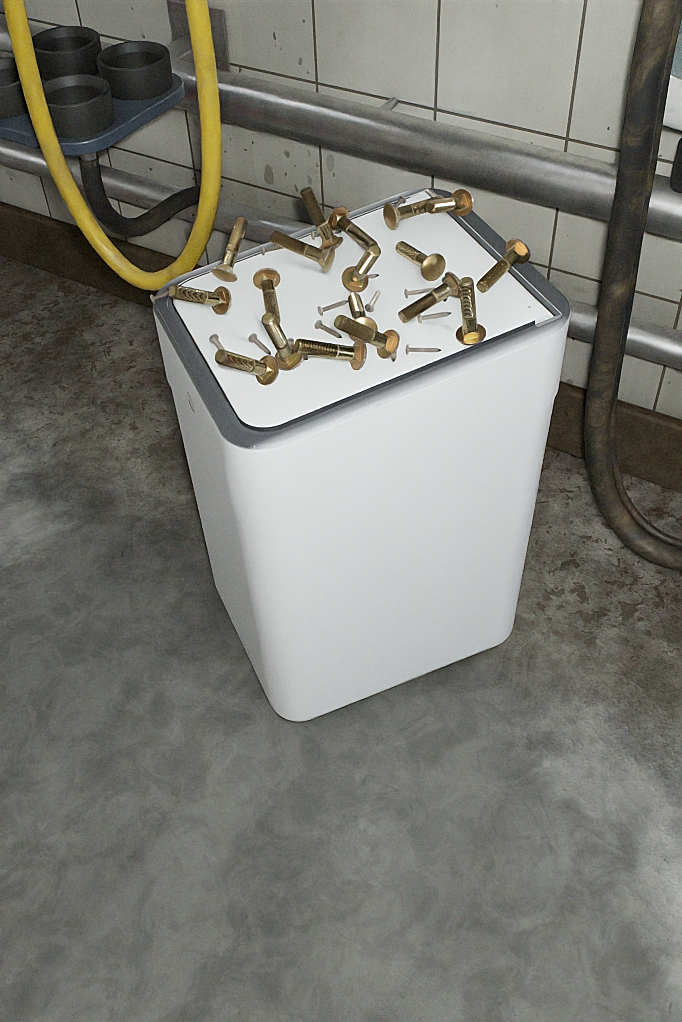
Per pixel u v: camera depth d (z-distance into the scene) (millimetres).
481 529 890
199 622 1100
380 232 866
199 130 1258
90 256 1516
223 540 918
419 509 832
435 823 927
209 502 921
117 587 1139
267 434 723
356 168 1169
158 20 1181
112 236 1478
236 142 1239
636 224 804
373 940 855
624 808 932
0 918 878
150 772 973
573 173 929
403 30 1027
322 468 747
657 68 710
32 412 1361
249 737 997
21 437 1325
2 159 1398
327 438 728
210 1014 818
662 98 741
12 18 802
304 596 848
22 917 878
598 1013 809
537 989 823
